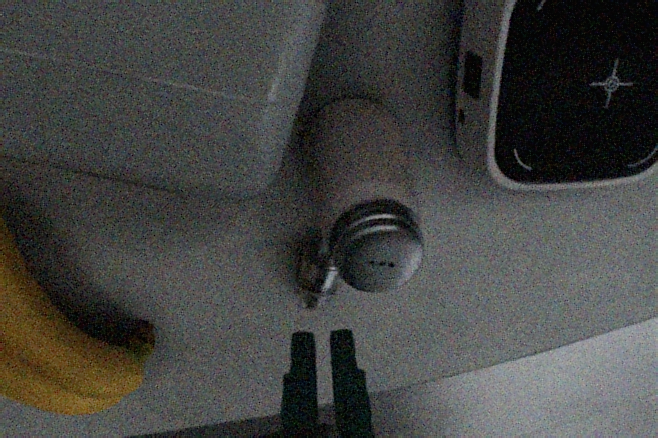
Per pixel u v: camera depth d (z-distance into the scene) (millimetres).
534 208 337
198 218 319
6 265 252
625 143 258
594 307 405
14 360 271
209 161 155
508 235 349
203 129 148
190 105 143
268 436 91
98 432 456
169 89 140
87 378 275
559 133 251
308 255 321
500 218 339
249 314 372
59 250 324
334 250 210
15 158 153
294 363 233
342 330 255
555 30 219
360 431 190
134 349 352
